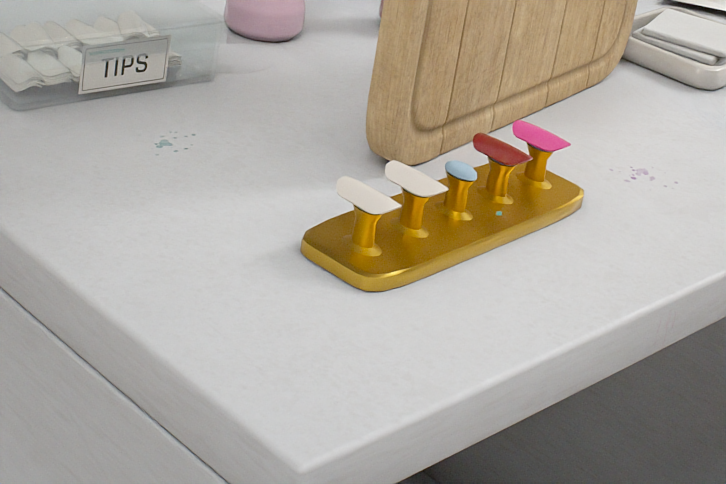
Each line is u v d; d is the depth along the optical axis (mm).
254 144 636
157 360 473
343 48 764
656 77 804
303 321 507
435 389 481
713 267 599
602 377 548
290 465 433
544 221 605
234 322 499
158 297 505
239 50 737
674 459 910
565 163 673
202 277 523
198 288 515
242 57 728
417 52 611
